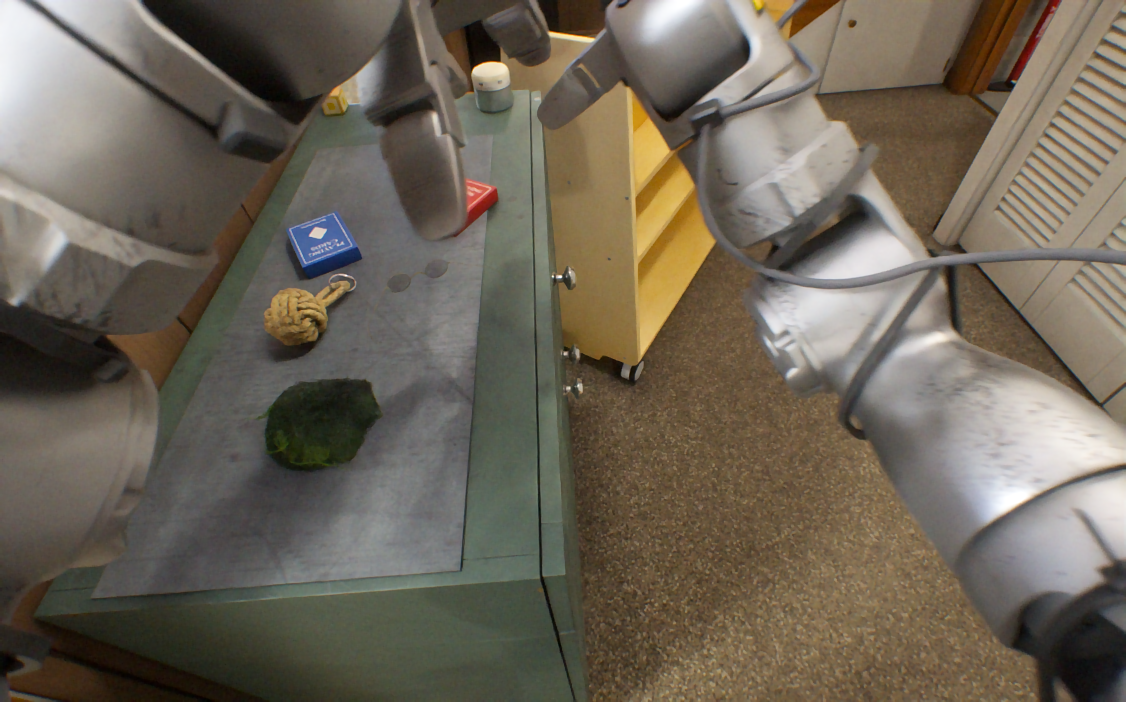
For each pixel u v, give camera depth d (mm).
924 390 191
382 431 481
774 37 208
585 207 1187
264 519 432
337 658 529
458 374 520
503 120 875
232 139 111
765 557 1215
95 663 447
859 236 219
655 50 211
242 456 473
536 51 307
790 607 1143
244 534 424
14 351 120
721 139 215
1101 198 1358
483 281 612
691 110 212
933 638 1089
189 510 441
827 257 222
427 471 452
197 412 508
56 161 100
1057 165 1478
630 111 983
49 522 121
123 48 98
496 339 551
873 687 1040
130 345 505
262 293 618
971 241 1801
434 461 458
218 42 115
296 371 535
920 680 1043
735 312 1730
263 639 467
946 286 208
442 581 393
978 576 155
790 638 1104
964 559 162
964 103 2552
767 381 1540
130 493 139
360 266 641
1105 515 135
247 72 125
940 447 171
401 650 520
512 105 909
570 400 1537
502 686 677
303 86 130
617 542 1258
